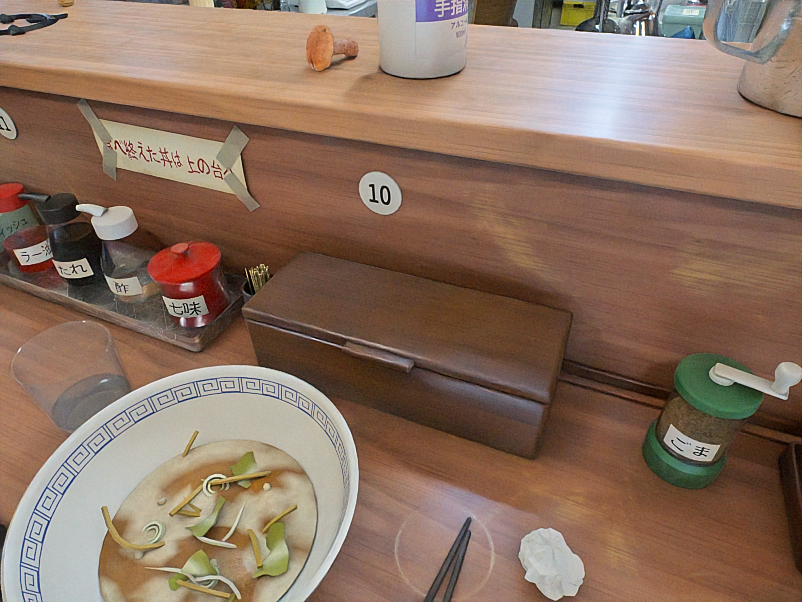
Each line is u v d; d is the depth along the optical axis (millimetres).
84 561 334
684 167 343
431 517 396
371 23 632
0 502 417
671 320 430
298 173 500
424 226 476
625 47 520
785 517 387
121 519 362
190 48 571
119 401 377
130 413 383
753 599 346
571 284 449
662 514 392
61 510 340
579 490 409
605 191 389
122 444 381
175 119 524
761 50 381
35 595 292
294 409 396
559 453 435
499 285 481
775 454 428
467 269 485
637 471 420
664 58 488
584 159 366
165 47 578
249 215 563
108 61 542
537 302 475
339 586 361
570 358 498
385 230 498
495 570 365
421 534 387
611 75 455
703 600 346
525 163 386
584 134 361
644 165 352
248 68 506
